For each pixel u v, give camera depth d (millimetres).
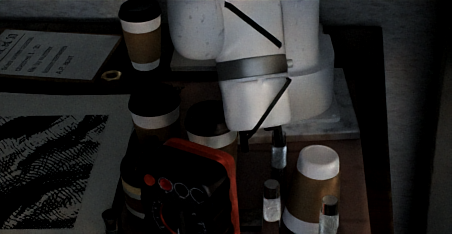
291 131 1094
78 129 1150
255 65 846
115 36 1387
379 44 1322
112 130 1143
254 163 1063
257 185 1024
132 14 1223
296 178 895
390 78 1460
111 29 1419
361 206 980
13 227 978
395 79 1460
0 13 1498
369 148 1081
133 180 924
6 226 980
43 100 1222
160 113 999
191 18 819
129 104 1018
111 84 1243
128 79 1269
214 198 783
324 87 1100
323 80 1092
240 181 1032
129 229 966
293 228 920
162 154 814
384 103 1173
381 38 1340
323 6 1400
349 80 1228
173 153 814
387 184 1014
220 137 959
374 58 1284
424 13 1383
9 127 1164
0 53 1354
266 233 900
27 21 1462
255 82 856
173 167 795
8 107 1210
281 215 972
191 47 839
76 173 1062
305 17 1051
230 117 869
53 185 1043
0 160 1096
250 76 847
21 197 1026
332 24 1417
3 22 1462
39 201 1017
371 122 1132
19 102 1221
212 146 965
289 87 1078
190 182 780
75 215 990
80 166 1075
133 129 1146
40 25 1446
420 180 1575
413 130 1514
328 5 1398
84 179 1050
